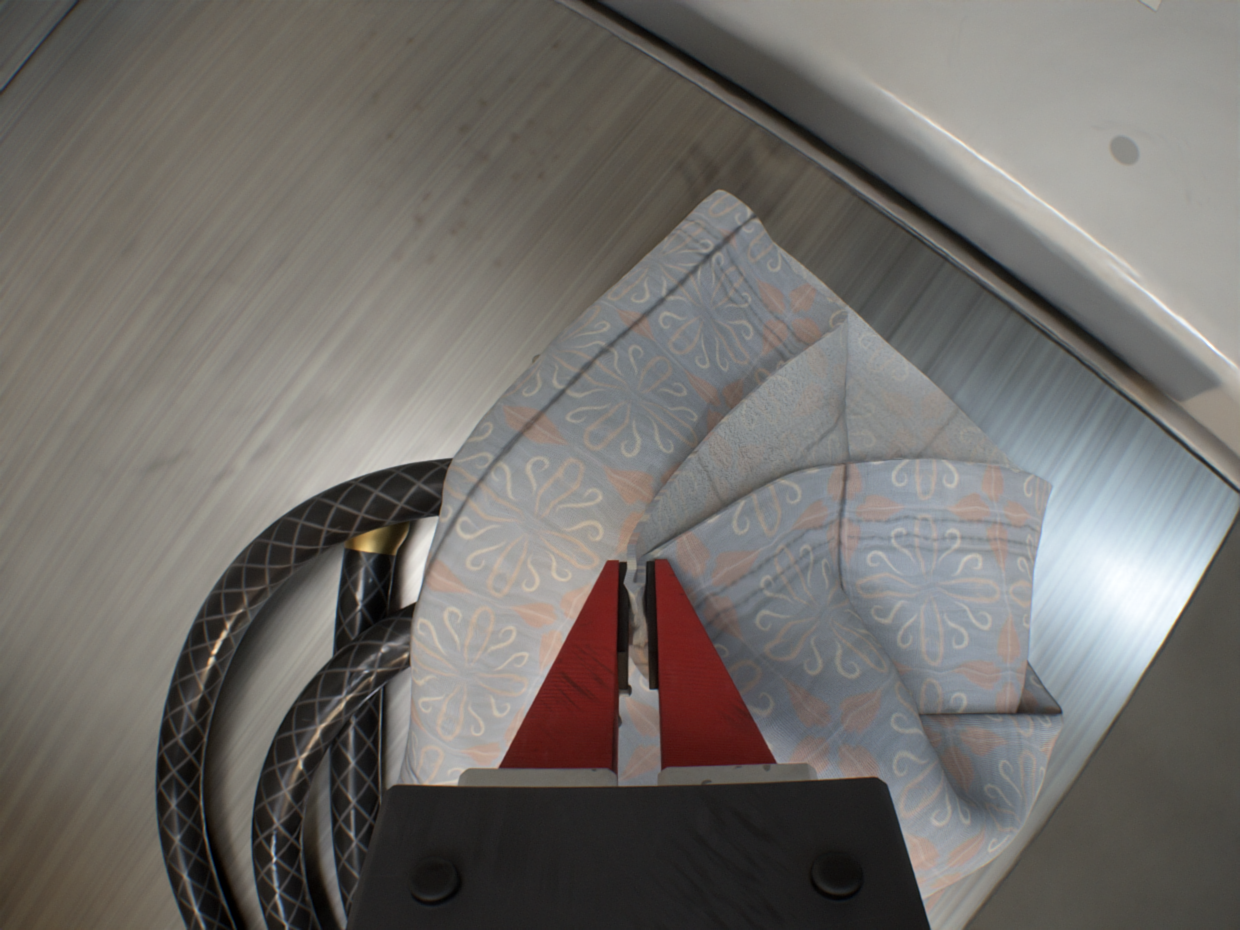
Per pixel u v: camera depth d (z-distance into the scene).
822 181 0.289
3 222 0.305
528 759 0.132
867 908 0.086
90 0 0.320
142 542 0.282
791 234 0.287
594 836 0.096
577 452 0.225
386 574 0.262
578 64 0.300
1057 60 0.303
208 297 0.294
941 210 0.335
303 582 0.277
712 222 0.270
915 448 0.271
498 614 0.230
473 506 0.222
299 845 0.247
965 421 0.271
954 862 0.191
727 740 0.135
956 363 0.278
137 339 0.293
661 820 0.098
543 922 0.085
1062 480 0.270
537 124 0.297
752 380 0.270
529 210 0.292
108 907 0.264
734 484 0.231
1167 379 0.318
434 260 0.291
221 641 0.254
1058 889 1.035
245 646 0.275
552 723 0.140
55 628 0.279
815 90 0.321
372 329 0.289
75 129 0.309
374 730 0.258
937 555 0.232
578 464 0.224
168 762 0.253
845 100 0.315
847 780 0.102
